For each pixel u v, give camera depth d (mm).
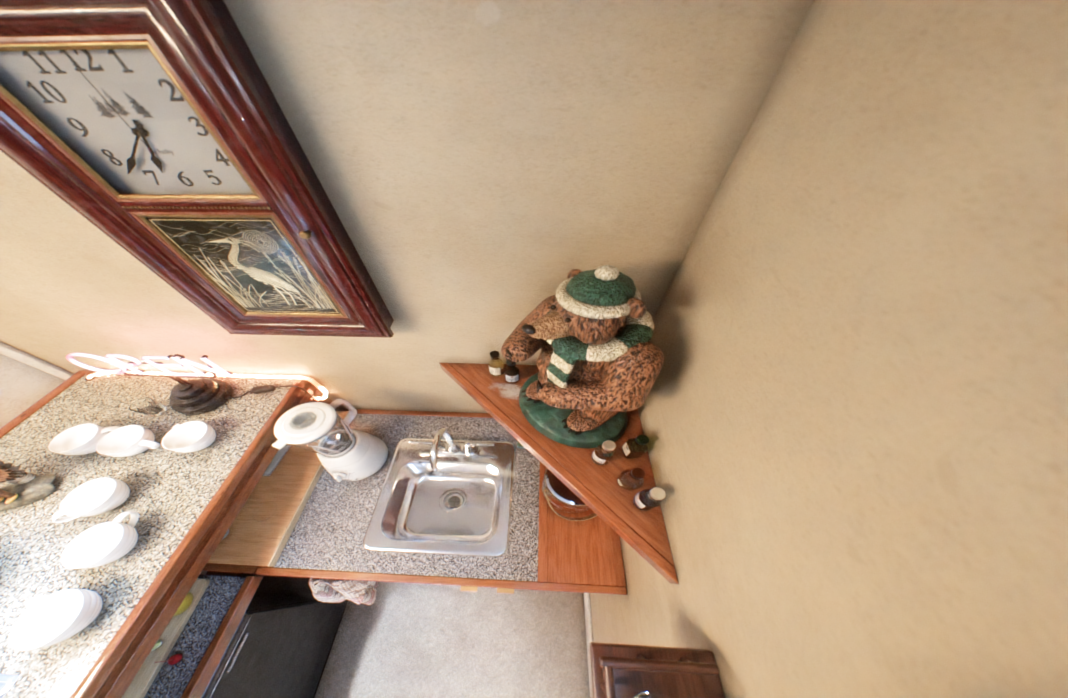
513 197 516
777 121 372
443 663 1257
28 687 560
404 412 1245
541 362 647
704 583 486
